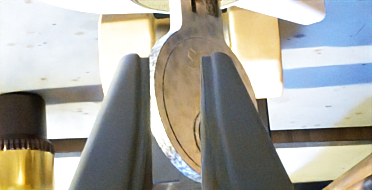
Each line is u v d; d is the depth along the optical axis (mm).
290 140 358
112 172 91
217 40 151
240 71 153
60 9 227
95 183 90
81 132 337
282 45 265
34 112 286
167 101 138
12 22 232
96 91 292
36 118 286
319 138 360
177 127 139
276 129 355
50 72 271
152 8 156
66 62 264
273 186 90
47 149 284
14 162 278
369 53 278
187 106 141
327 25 253
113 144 95
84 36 246
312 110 333
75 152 346
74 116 316
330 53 275
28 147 280
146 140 96
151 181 104
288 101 320
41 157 282
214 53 108
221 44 151
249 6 166
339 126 358
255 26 210
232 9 211
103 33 210
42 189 279
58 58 260
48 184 282
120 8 170
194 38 146
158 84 138
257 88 214
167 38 141
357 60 283
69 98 297
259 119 99
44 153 283
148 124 98
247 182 90
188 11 147
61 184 388
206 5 151
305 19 175
